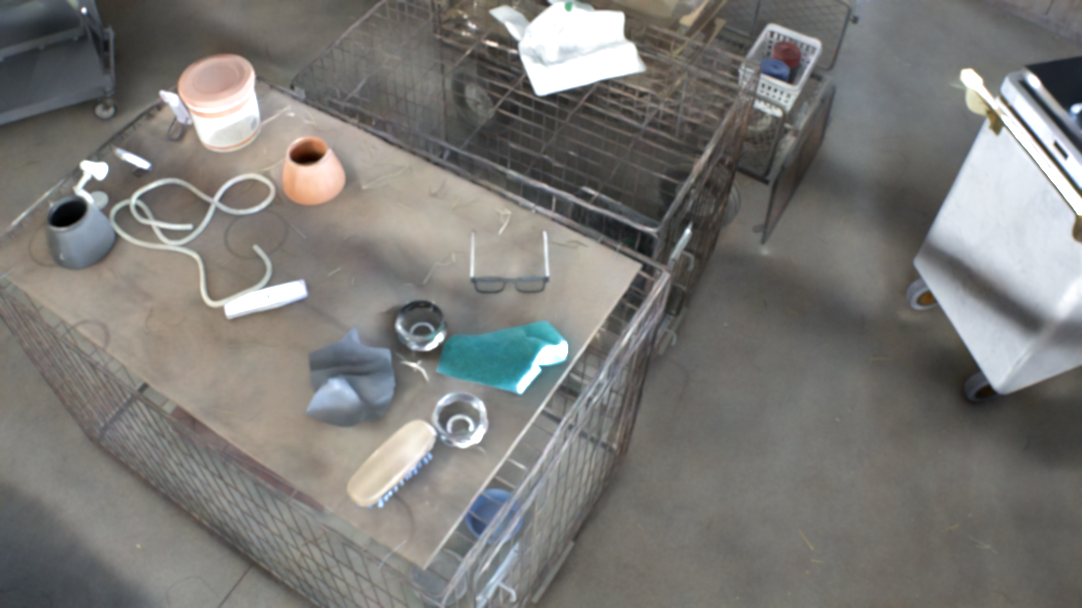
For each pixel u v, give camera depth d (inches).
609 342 100.52
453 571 84.76
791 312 103.76
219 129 72.89
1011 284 83.74
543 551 86.14
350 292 66.44
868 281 106.52
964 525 87.54
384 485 55.26
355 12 136.87
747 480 91.18
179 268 67.68
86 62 123.32
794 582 84.53
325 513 88.24
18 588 82.76
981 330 89.89
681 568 85.64
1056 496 89.08
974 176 85.74
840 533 87.48
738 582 84.67
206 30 134.78
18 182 115.88
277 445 58.97
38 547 85.51
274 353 63.24
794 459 92.54
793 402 96.63
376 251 68.73
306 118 77.46
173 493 88.96
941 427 94.52
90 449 92.43
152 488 89.42
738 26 135.68
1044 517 87.67
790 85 98.92
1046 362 86.05
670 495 90.28
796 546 86.77
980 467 91.48
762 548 86.73
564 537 79.90
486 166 115.97
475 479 57.72
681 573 85.33
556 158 118.10
